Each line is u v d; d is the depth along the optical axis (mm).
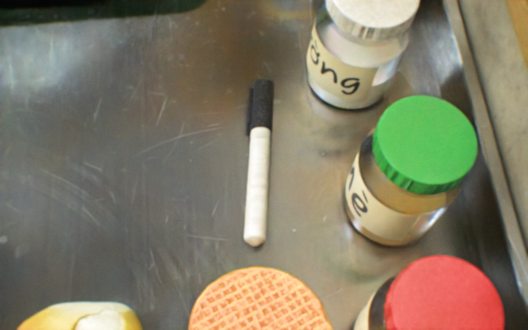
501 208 476
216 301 475
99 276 483
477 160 507
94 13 586
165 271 488
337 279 495
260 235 489
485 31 517
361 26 470
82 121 538
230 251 499
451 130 437
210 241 501
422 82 580
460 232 520
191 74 566
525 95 461
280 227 510
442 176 421
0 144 523
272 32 592
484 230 501
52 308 427
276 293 483
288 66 577
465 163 427
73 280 480
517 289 454
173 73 565
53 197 507
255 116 534
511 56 478
